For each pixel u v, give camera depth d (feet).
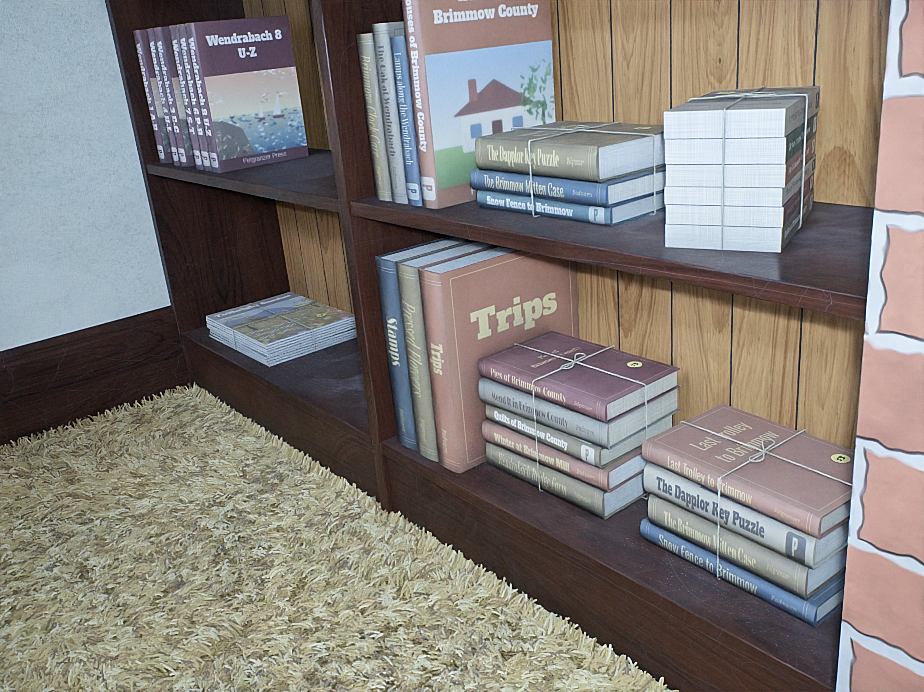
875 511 1.890
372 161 3.884
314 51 5.497
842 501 2.755
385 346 4.252
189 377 6.410
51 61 5.445
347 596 3.916
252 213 6.429
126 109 5.790
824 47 2.966
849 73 2.926
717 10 3.238
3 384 5.633
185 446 5.585
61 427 5.912
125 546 4.490
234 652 3.672
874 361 1.791
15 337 5.670
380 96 3.695
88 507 4.913
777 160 2.487
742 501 2.920
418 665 3.458
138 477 5.245
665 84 3.512
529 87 3.770
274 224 6.561
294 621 3.830
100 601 4.063
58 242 5.707
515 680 3.346
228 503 4.801
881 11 2.790
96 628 3.872
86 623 3.910
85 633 3.842
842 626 2.046
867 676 2.032
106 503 4.940
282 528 4.560
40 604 4.060
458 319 3.770
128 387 6.158
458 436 3.925
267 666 3.532
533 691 3.286
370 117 3.788
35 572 4.338
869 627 1.989
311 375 5.287
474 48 3.540
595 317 4.214
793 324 3.372
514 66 3.692
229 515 4.676
